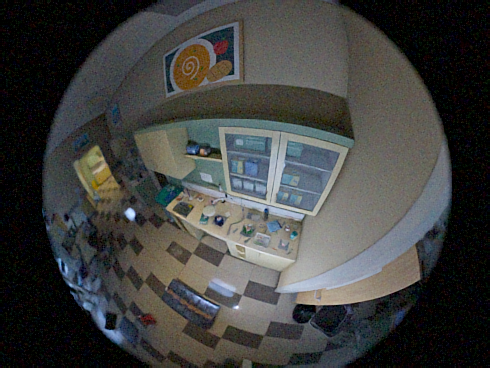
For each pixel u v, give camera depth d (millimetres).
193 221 1622
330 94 619
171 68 789
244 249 1487
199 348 563
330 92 609
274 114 917
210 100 1010
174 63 741
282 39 440
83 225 1637
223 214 1735
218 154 1392
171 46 583
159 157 1383
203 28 430
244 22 367
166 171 1522
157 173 4349
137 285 1210
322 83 591
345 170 629
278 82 724
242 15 300
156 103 1206
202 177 1811
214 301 1353
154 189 2962
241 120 737
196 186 1932
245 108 968
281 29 365
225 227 1564
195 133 1332
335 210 673
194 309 1114
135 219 2495
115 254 1532
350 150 575
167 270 1664
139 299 989
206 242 2242
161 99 1143
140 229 2281
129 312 628
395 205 185
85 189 1936
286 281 1173
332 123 758
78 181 1522
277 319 1089
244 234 1480
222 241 2277
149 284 1330
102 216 2297
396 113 144
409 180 129
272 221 1615
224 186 1743
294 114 853
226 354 538
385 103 189
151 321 668
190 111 1159
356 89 394
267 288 1550
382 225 229
